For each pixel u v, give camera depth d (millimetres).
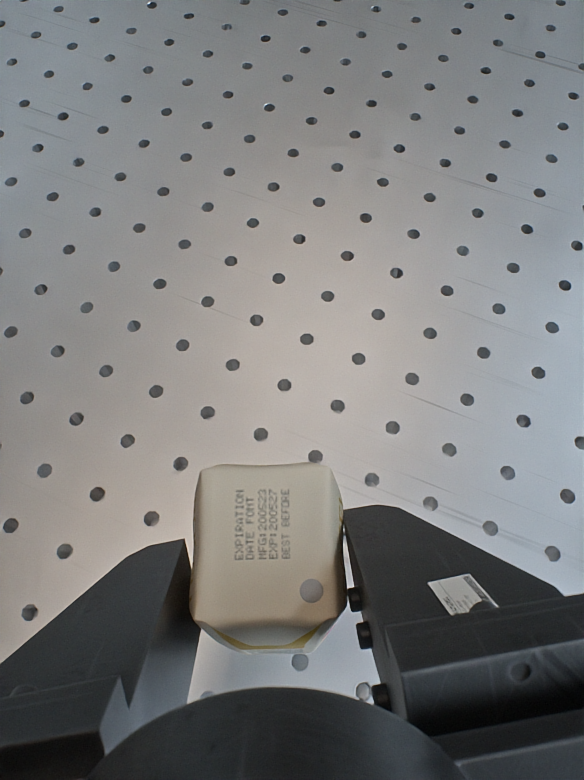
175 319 295
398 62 366
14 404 278
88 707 95
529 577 123
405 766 69
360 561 141
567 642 90
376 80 360
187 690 145
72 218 320
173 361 287
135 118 348
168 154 337
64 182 330
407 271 306
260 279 304
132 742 75
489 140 341
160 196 325
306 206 323
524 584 120
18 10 385
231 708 74
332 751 67
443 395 279
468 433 272
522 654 90
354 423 274
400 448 269
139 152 338
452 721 91
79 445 270
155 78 361
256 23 380
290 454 268
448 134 342
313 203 327
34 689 104
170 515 258
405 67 364
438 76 361
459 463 266
